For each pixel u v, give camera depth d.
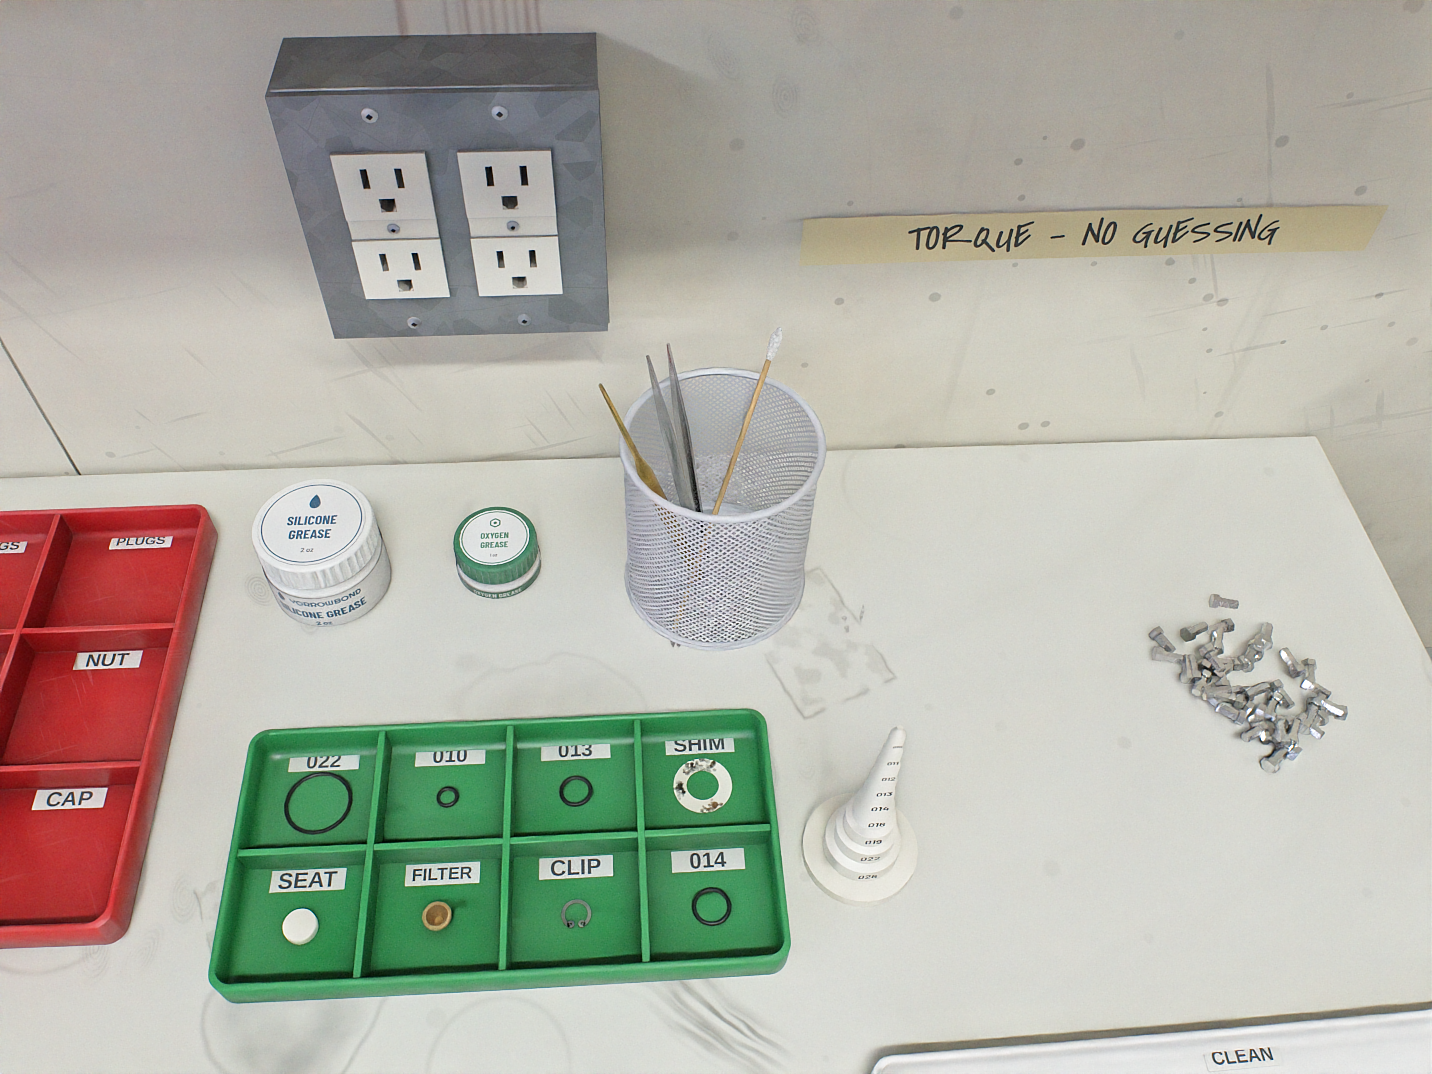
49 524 0.564
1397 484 0.691
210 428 0.584
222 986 0.426
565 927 0.460
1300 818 0.503
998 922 0.471
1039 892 0.479
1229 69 0.463
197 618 0.542
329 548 0.518
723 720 0.508
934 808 0.501
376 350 0.551
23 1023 0.434
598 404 0.591
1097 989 0.455
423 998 0.446
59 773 0.479
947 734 0.523
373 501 0.596
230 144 0.459
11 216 0.477
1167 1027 0.447
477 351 0.557
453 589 0.564
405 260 0.459
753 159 0.483
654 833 0.471
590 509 0.597
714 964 0.438
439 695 0.528
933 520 0.599
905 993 0.452
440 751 0.506
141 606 0.547
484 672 0.536
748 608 0.525
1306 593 0.578
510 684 0.532
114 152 0.458
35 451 0.588
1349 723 0.533
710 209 0.501
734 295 0.540
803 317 0.554
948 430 0.625
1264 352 0.594
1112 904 0.477
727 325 0.555
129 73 0.432
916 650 0.550
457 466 0.612
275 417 0.582
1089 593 0.574
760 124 0.470
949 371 0.590
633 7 0.427
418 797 0.492
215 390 0.564
